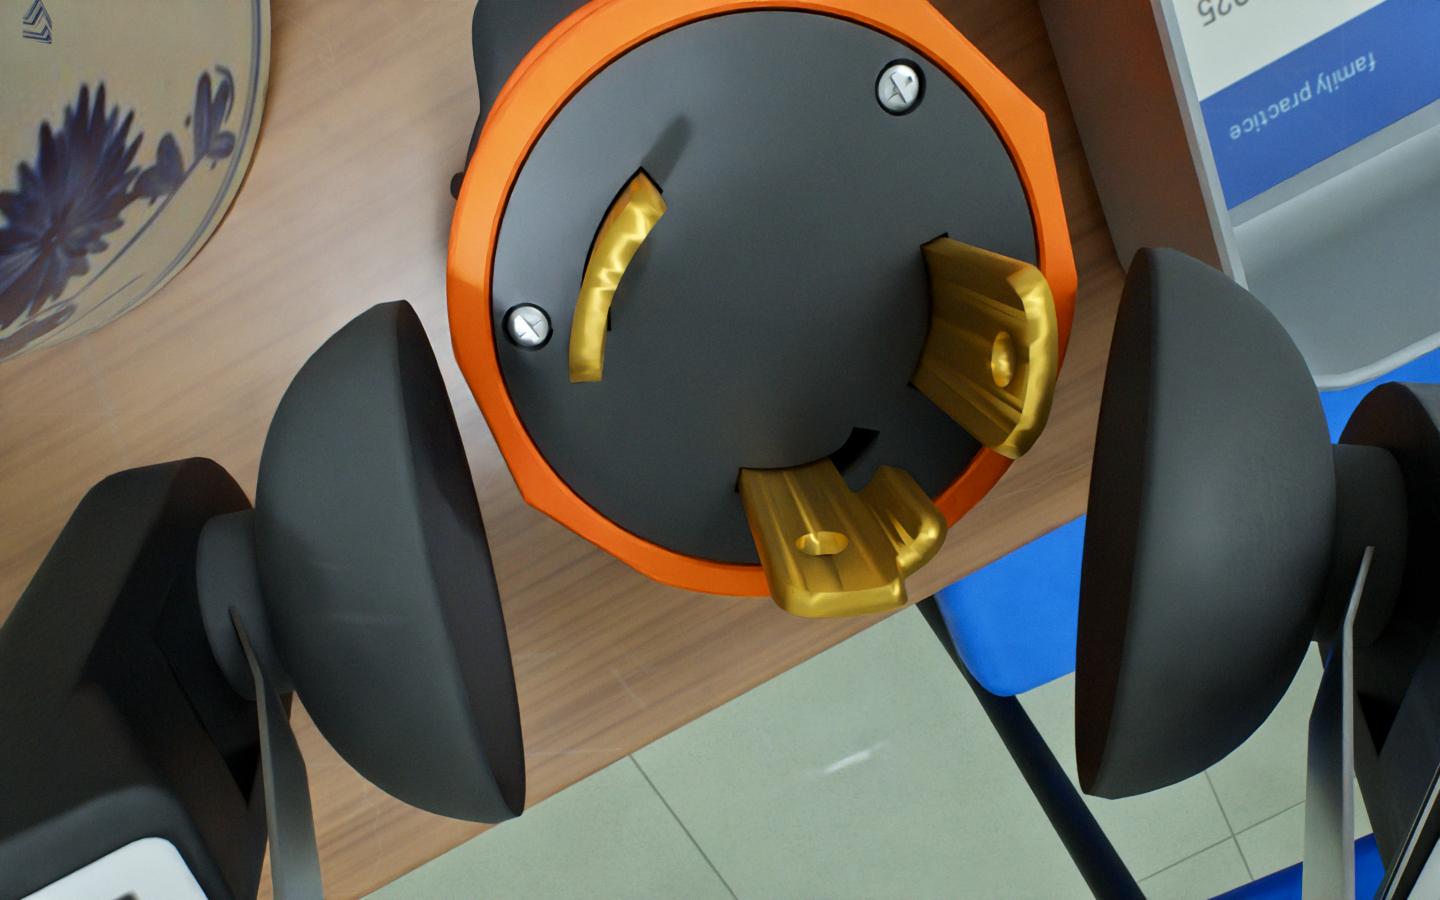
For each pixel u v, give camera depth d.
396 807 0.168
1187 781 1.177
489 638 0.088
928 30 0.066
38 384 0.135
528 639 0.159
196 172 0.112
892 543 0.060
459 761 0.055
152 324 0.134
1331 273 0.134
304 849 0.051
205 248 0.131
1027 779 0.528
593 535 0.077
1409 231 0.134
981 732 1.113
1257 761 1.179
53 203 0.087
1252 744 1.168
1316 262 0.138
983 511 0.160
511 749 0.079
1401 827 0.054
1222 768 1.177
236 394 0.138
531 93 0.064
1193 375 0.051
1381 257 0.132
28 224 0.085
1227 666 0.052
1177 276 0.057
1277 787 1.198
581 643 0.160
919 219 0.071
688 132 0.067
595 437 0.074
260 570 0.059
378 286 0.135
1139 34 0.102
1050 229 0.072
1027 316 0.055
